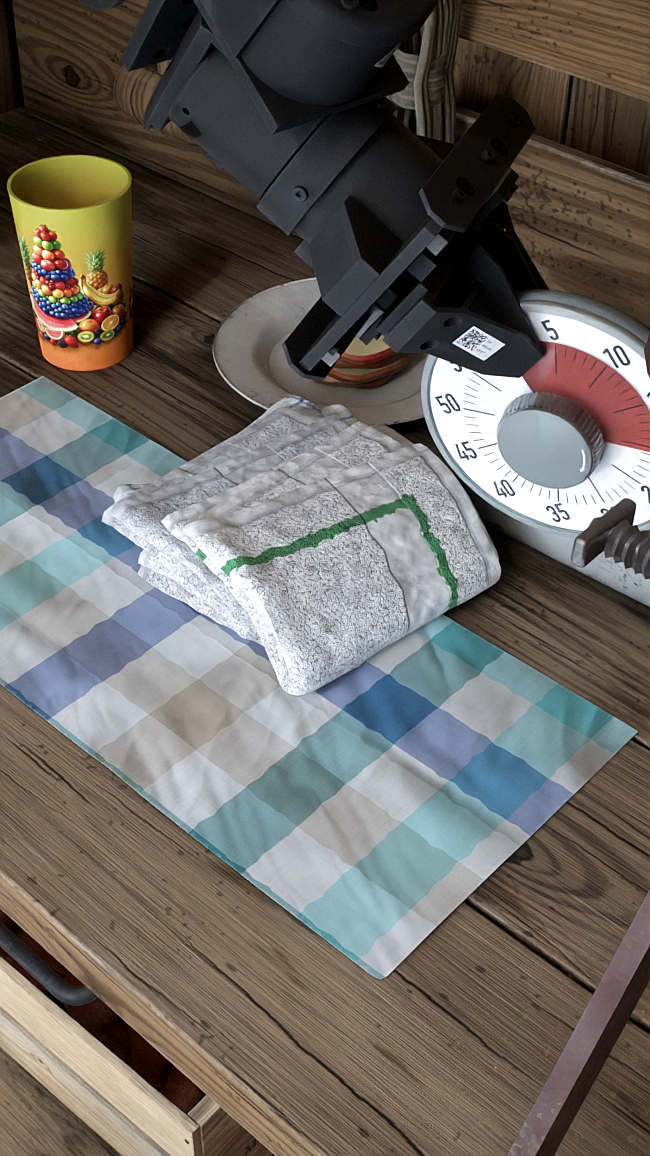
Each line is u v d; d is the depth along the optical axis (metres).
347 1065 0.602
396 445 0.835
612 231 0.924
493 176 0.519
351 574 0.765
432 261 0.505
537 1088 0.595
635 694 0.768
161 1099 1.102
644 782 0.721
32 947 1.304
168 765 0.723
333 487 0.796
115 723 0.743
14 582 0.823
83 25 1.182
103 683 0.764
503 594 0.826
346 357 0.951
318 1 0.450
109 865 0.677
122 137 1.221
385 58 0.485
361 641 0.762
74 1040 1.152
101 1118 1.215
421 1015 0.620
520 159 0.945
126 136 1.216
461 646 0.791
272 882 0.671
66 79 1.234
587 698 0.766
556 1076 0.447
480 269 0.536
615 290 0.946
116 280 0.954
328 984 0.631
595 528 0.482
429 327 0.519
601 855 0.687
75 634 0.793
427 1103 0.590
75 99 1.239
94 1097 1.197
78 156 0.959
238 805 0.705
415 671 0.775
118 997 0.645
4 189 1.191
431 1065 0.603
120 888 0.667
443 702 0.758
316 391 0.967
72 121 1.258
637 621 0.811
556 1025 0.618
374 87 0.511
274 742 0.735
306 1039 0.611
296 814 0.701
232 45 0.486
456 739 0.739
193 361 1.002
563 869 0.680
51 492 0.885
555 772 0.724
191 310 1.053
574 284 0.967
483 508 0.857
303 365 0.538
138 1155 1.200
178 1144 1.115
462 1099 0.591
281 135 0.515
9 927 1.309
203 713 0.750
